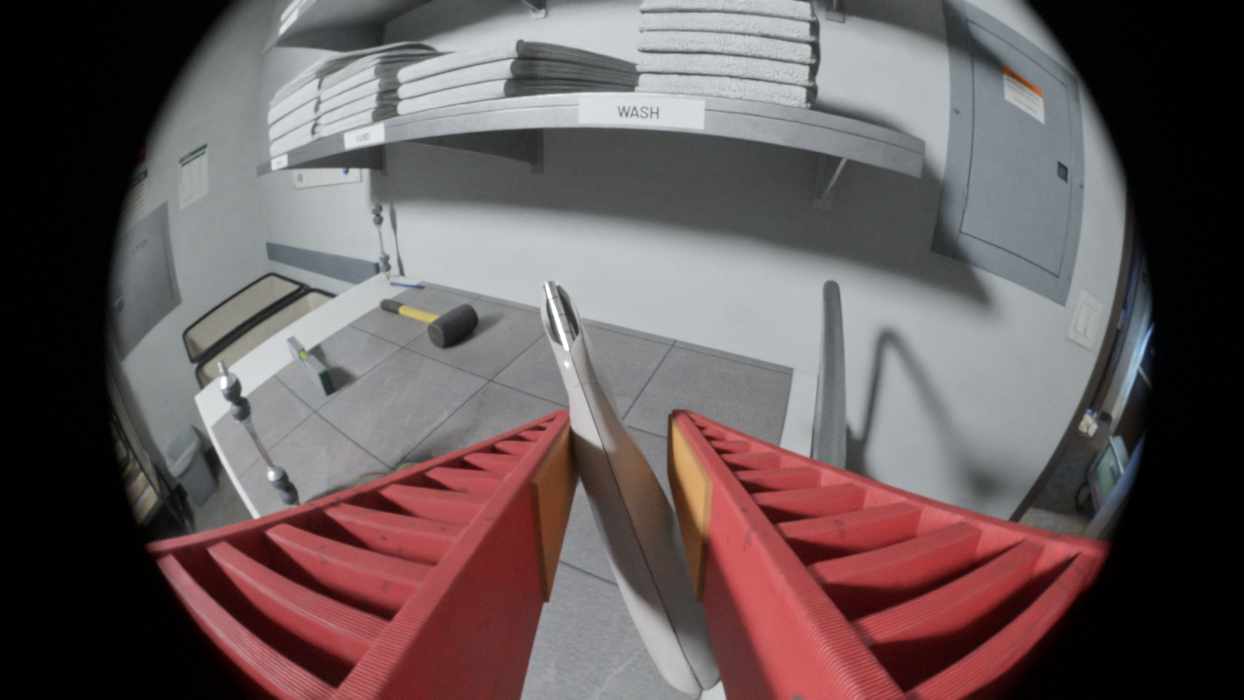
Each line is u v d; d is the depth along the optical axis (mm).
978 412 652
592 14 612
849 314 704
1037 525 1132
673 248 790
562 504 74
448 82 370
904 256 611
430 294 1009
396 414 622
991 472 682
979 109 413
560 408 661
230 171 1192
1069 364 486
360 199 1094
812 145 273
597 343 828
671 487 94
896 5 391
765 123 280
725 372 755
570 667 319
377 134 432
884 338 692
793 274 717
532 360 772
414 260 1105
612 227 819
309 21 465
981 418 653
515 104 349
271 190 1370
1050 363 518
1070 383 495
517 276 974
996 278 535
